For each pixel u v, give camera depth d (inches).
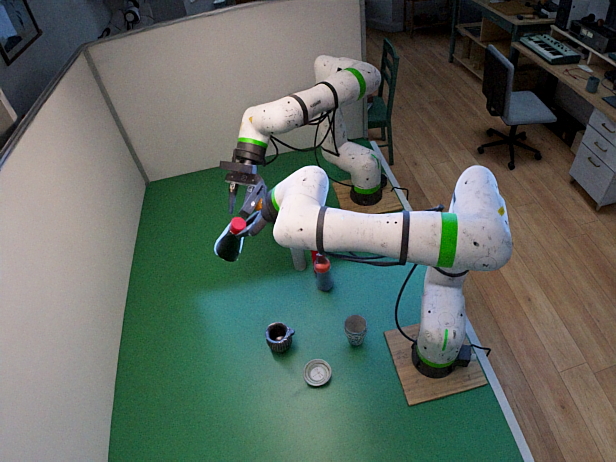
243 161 50.11
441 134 137.49
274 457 44.43
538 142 128.88
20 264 38.36
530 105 113.43
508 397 73.85
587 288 87.87
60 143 51.13
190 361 54.48
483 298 90.44
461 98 153.59
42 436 34.91
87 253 53.76
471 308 89.09
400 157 130.76
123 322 60.31
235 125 79.54
